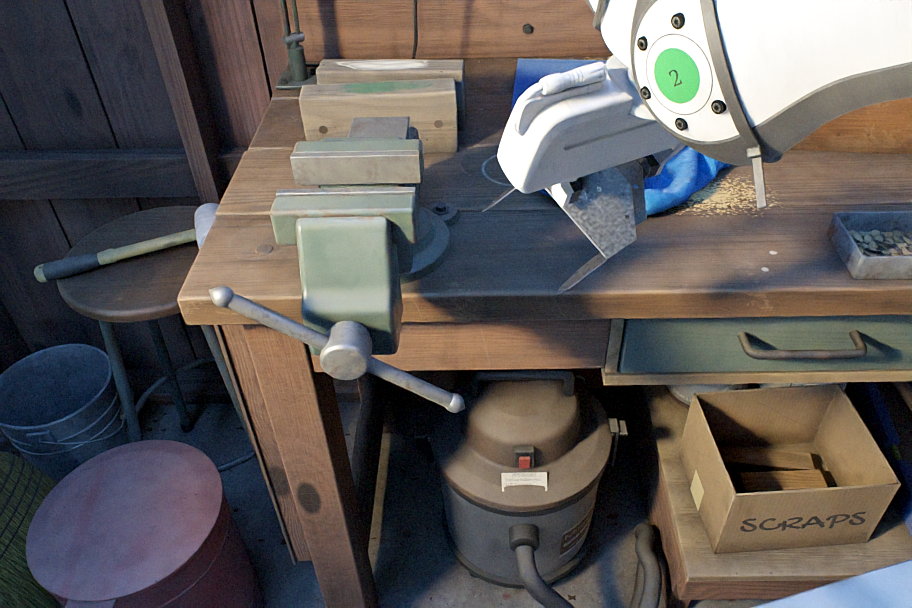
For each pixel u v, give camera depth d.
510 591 1.445
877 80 0.257
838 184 0.922
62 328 1.789
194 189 1.485
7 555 1.324
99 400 1.555
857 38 0.254
